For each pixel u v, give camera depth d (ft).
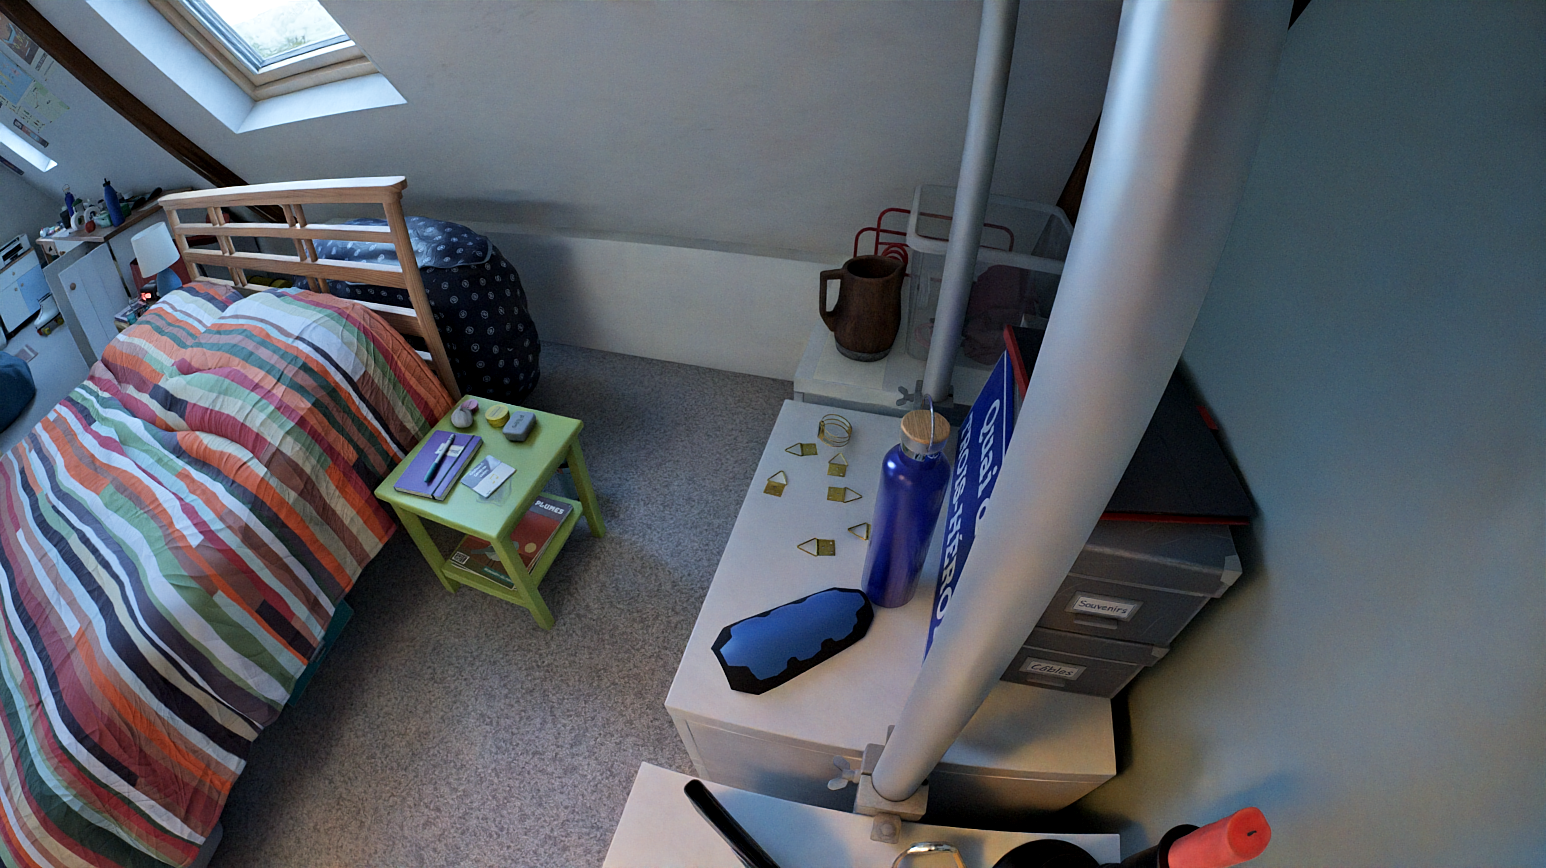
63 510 1.785
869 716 1.808
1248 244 1.695
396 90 4.159
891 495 1.826
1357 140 1.089
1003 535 0.707
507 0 2.971
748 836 1.246
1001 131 3.589
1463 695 0.553
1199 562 1.332
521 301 5.050
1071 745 1.695
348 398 3.127
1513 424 0.588
